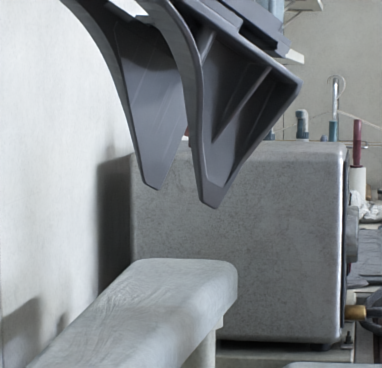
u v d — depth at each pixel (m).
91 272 1.158
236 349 1.177
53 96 1.003
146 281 0.850
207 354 1.028
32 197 0.944
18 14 0.892
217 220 1.152
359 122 2.665
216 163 0.510
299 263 1.141
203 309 0.785
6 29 0.863
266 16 0.504
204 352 1.026
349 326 1.284
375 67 3.116
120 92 0.543
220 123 0.505
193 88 0.484
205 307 0.792
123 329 0.681
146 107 0.548
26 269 0.929
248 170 1.140
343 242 1.135
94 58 1.154
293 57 1.746
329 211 1.128
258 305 1.154
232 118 0.503
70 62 1.059
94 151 1.163
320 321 1.143
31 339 0.944
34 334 0.953
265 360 1.144
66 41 1.042
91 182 1.152
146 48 0.543
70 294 1.074
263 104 0.519
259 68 0.500
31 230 0.942
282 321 1.151
